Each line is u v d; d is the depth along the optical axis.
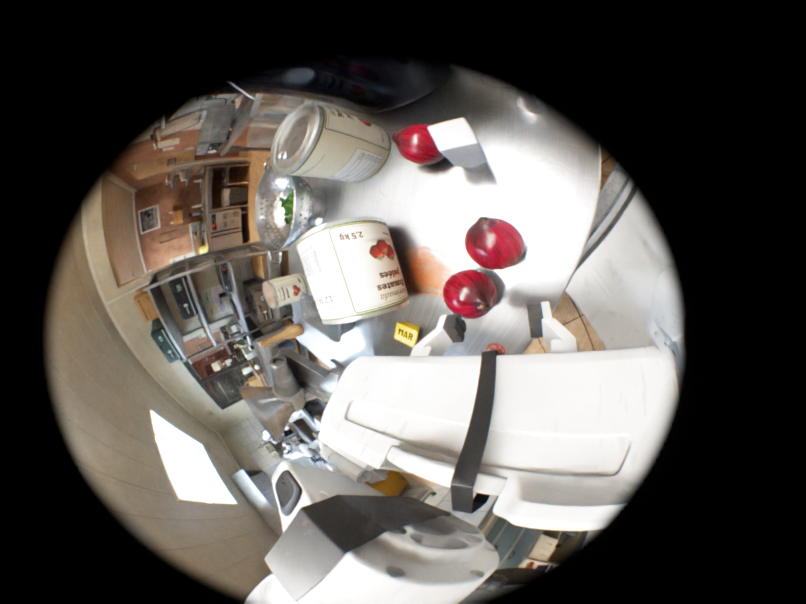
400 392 0.102
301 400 0.562
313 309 0.565
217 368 4.393
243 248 1.763
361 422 0.106
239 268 1.905
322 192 0.358
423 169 0.206
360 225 0.230
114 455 0.310
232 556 0.419
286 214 0.384
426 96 0.090
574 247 0.128
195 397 2.263
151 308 1.052
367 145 0.180
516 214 0.164
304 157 0.164
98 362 0.543
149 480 0.476
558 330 0.066
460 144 0.098
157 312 1.046
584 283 0.172
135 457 0.506
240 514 1.201
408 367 0.111
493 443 0.055
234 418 3.166
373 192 0.287
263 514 1.579
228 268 1.457
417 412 0.086
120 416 0.598
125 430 0.574
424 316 0.354
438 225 0.250
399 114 0.145
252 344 1.969
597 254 0.132
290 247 0.563
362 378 0.131
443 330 0.127
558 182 0.092
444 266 0.280
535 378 0.057
